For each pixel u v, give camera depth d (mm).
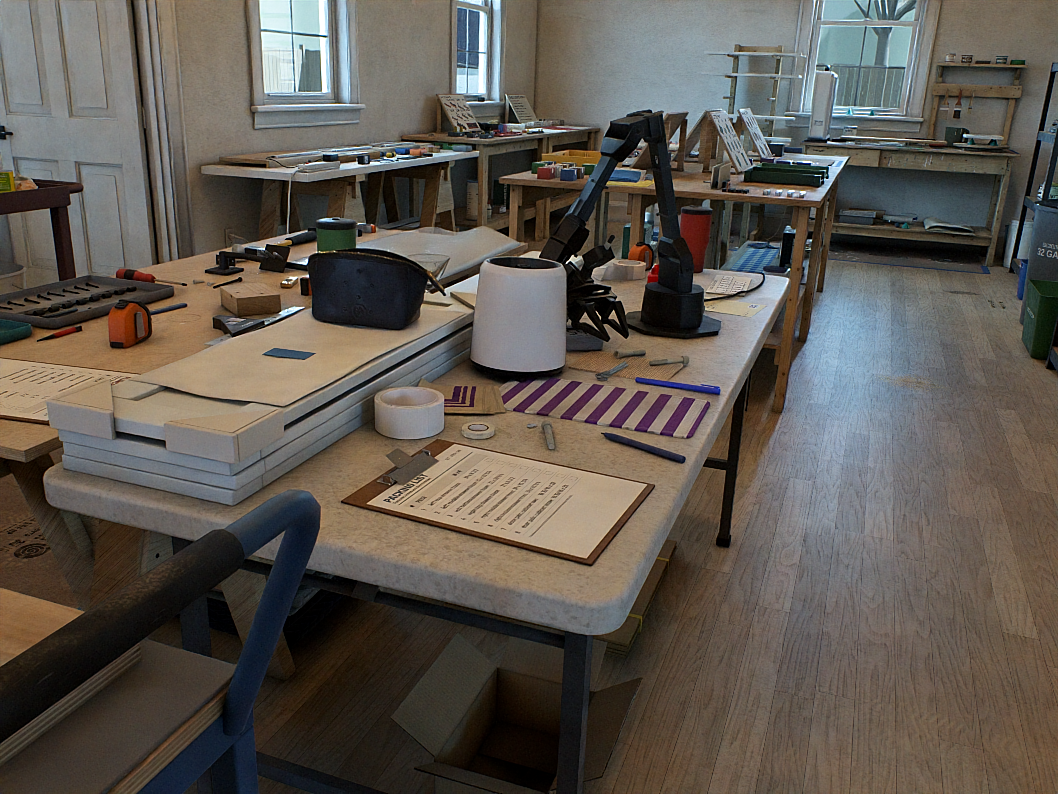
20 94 4444
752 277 2491
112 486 1112
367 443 1271
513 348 1519
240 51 4689
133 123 4283
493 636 2162
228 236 4803
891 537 2717
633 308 2096
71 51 4278
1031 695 2019
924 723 1916
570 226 1792
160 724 737
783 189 3766
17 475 1886
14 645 767
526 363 1526
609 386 1536
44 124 4448
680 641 2169
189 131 4428
